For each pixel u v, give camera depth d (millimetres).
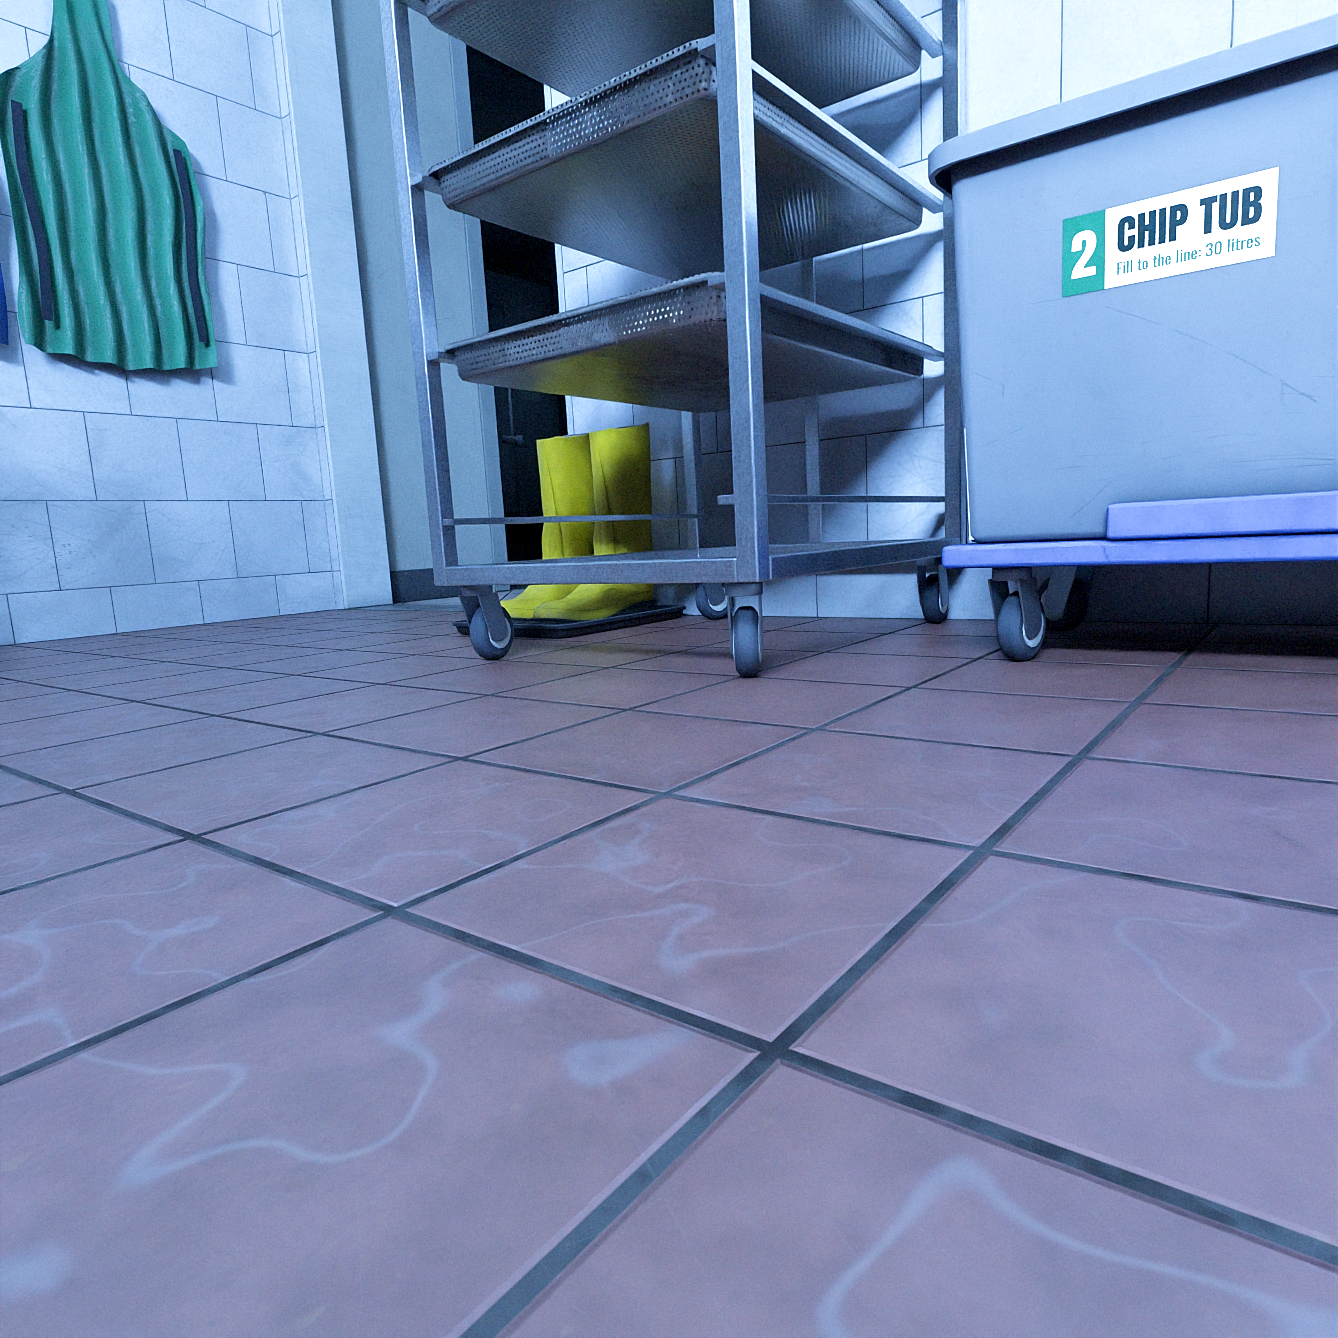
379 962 346
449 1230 208
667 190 1097
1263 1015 278
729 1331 178
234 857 476
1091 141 804
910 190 1215
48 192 1885
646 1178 222
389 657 1333
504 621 1233
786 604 1624
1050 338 856
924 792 526
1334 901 354
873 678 926
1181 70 737
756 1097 251
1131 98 761
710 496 1690
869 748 636
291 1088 267
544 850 462
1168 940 330
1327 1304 177
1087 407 848
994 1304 181
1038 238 846
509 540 7114
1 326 1849
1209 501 785
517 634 1515
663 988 314
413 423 2718
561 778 600
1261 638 1059
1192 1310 177
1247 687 779
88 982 342
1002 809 488
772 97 933
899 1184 215
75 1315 190
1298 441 754
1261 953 316
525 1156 232
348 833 507
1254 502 765
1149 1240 195
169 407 2156
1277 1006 283
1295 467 759
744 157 825
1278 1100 238
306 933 376
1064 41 1215
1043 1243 195
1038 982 305
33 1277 201
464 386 2867
